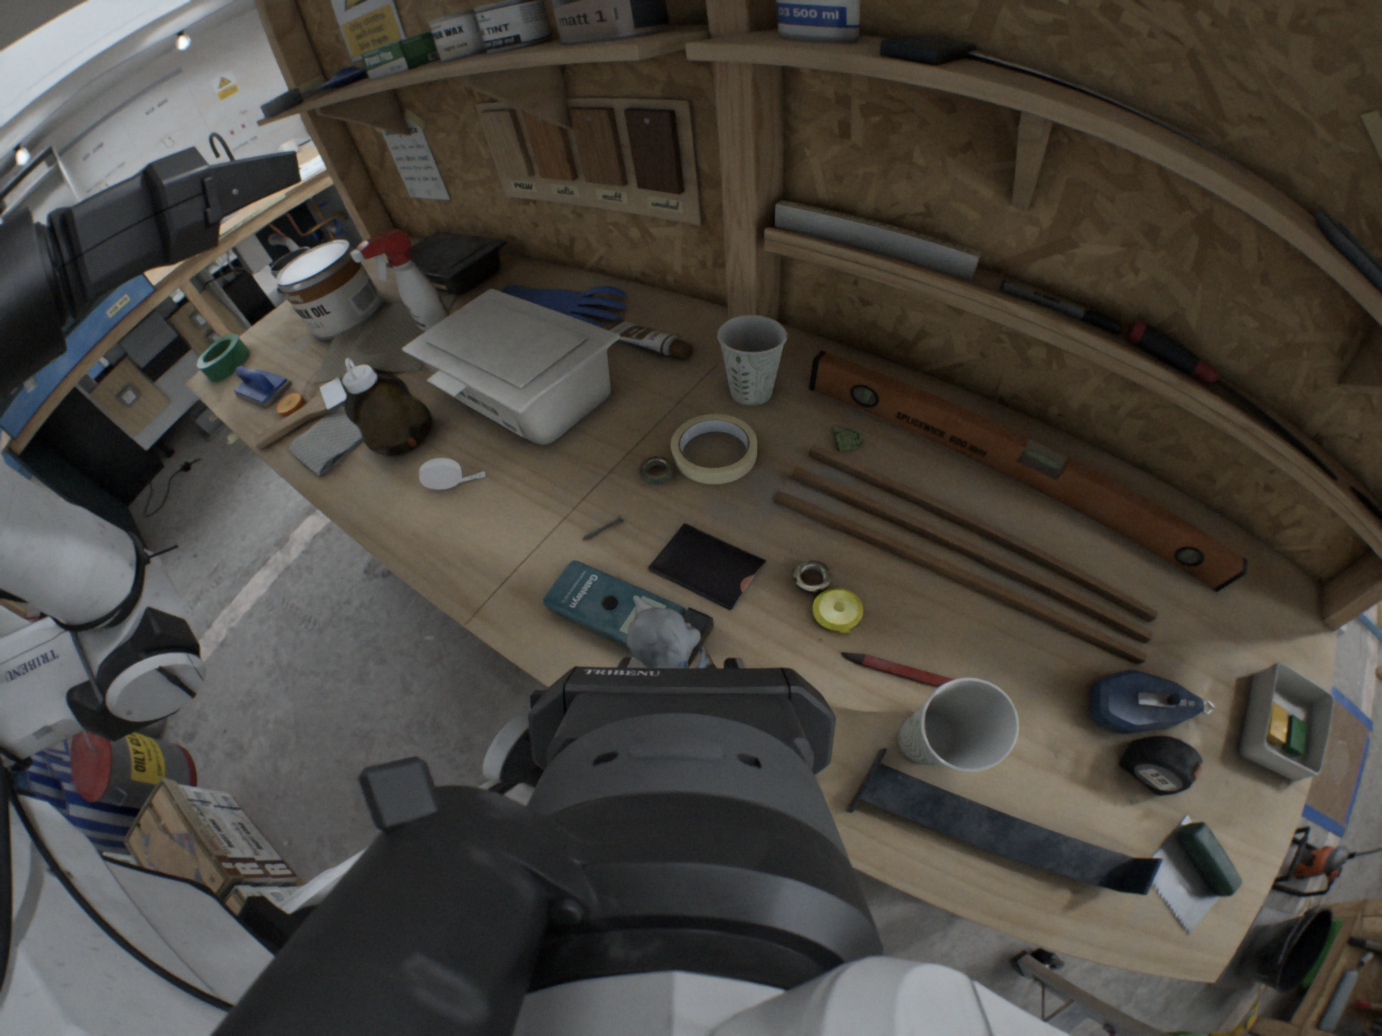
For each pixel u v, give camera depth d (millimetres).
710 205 659
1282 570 468
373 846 71
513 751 1097
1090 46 229
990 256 501
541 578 587
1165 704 396
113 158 1902
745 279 659
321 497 689
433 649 1437
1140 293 415
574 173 711
